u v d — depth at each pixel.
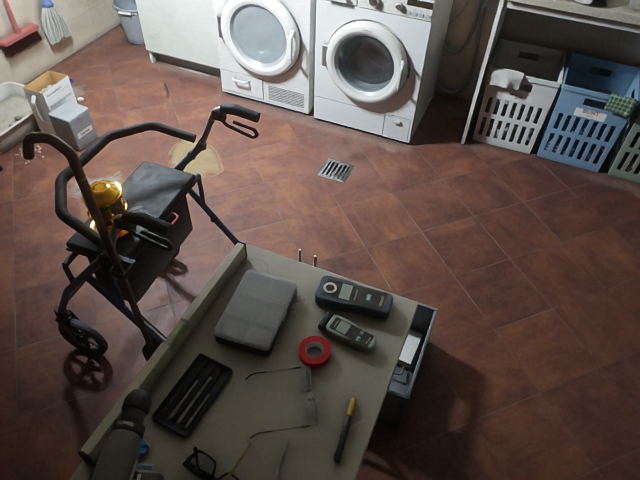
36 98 2.803
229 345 1.200
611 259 2.486
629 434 1.903
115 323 2.156
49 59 3.482
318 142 3.039
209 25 3.181
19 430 1.842
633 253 2.518
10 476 1.737
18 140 2.936
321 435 1.072
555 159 2.984
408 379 1.985
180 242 1.981
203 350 1.198
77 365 2.021
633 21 2.293
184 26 3.259
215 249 2.450
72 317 1.952
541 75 3.051
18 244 2.432
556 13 2.427
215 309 1.276
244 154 2.942
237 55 3.064
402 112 2.911
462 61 3.238
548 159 2.999
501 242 2.540
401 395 1.741
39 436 1.830
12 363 2.018
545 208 2.716
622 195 2.805
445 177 2.860
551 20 2.888
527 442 1.871
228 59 3.164
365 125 3.068
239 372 1.163
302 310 1.282
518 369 2.070
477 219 2.644
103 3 3.768
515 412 1.947
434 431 1.888
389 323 1.264
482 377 2.041
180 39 3.338
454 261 2.446
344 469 1.027
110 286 1.774
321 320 1.237
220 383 1.140
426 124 3.198
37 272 2.324
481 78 2.762
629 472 1.810
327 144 3.029
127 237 1.656
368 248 2.485
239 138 3.042
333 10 2.670
